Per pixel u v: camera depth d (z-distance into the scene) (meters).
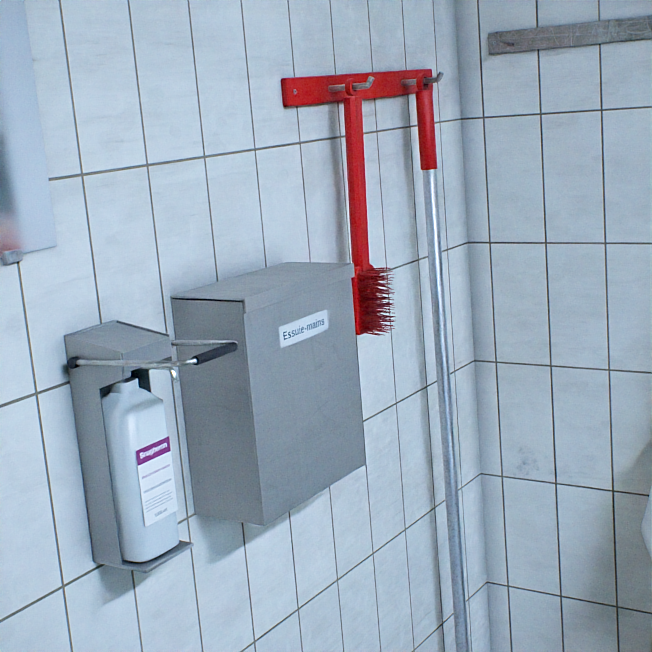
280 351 1.553
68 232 1.382
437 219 2.040
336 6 1.855
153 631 1.548
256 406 1.513
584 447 2.259
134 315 1.486
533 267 2.233
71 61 1.373
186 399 1.569
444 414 2.113
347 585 1.969
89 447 1.400
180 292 1.562
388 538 2.083
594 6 2.057
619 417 2.204
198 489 1.594
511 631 2.449
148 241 1.502
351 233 1.850
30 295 1.336
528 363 2.285
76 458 1.411
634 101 2.054
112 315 1.452
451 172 2.226
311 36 1.799
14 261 1.303
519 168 2.204
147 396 1.408
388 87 1.984
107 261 1.440
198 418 1.564
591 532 2.292
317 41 1.814
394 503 2.096
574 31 2.080
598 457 2.246
